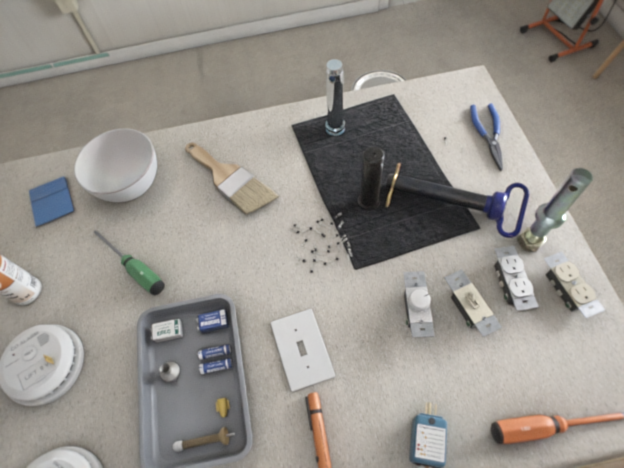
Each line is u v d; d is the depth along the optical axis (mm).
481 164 836
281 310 731
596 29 2245
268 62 2348
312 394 649
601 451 598
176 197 856
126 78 2380
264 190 824
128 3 2182
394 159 853
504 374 656
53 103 2335
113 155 886
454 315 704
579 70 2150
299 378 673
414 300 673
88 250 815
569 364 655
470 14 2406
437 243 766
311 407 641
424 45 2317
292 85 2252
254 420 654
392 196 814
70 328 745
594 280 713
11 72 2361
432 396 650
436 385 657
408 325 697
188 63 2396
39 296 778
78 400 687
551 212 651
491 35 2314
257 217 820
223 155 895
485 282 726
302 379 671
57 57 2354
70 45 2311
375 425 638
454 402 644
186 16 2299
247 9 2331
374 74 1284
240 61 2369
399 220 789
